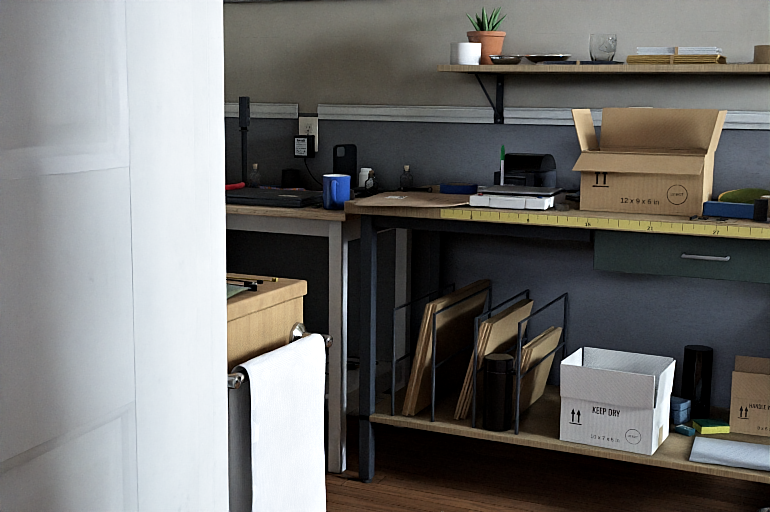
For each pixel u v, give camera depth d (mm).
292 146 3558
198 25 1110
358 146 3454
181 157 1034
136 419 991
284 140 3568
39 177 839
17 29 808
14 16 804
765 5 2881
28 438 847
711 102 2974
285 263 3632
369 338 2896
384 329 3505
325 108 3470
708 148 2539
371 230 2849
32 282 839
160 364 1023
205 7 1119
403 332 3402
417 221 2799
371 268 2865
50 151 861
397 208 2763
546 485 2966
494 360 2772
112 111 937
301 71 3506
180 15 1016
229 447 1318
